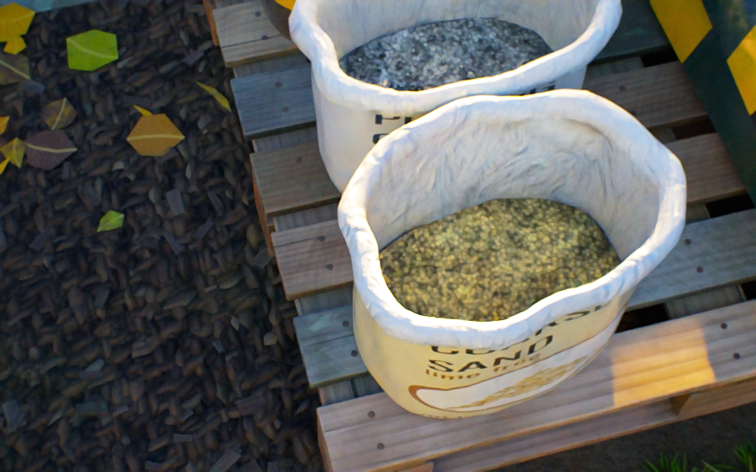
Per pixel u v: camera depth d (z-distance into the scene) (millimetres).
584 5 1475
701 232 1631
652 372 1542
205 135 1825
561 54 1374
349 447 1491
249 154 1812
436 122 1326
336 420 1505
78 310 1697
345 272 1593
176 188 1784
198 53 1884
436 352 1297
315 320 1563
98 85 1859
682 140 1693
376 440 1495
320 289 1586
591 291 1247
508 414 1514
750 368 1548
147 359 1668
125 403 1640
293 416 1638
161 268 1728
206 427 1628
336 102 1374
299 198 1639
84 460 1605
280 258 1600
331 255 1603
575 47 1378
